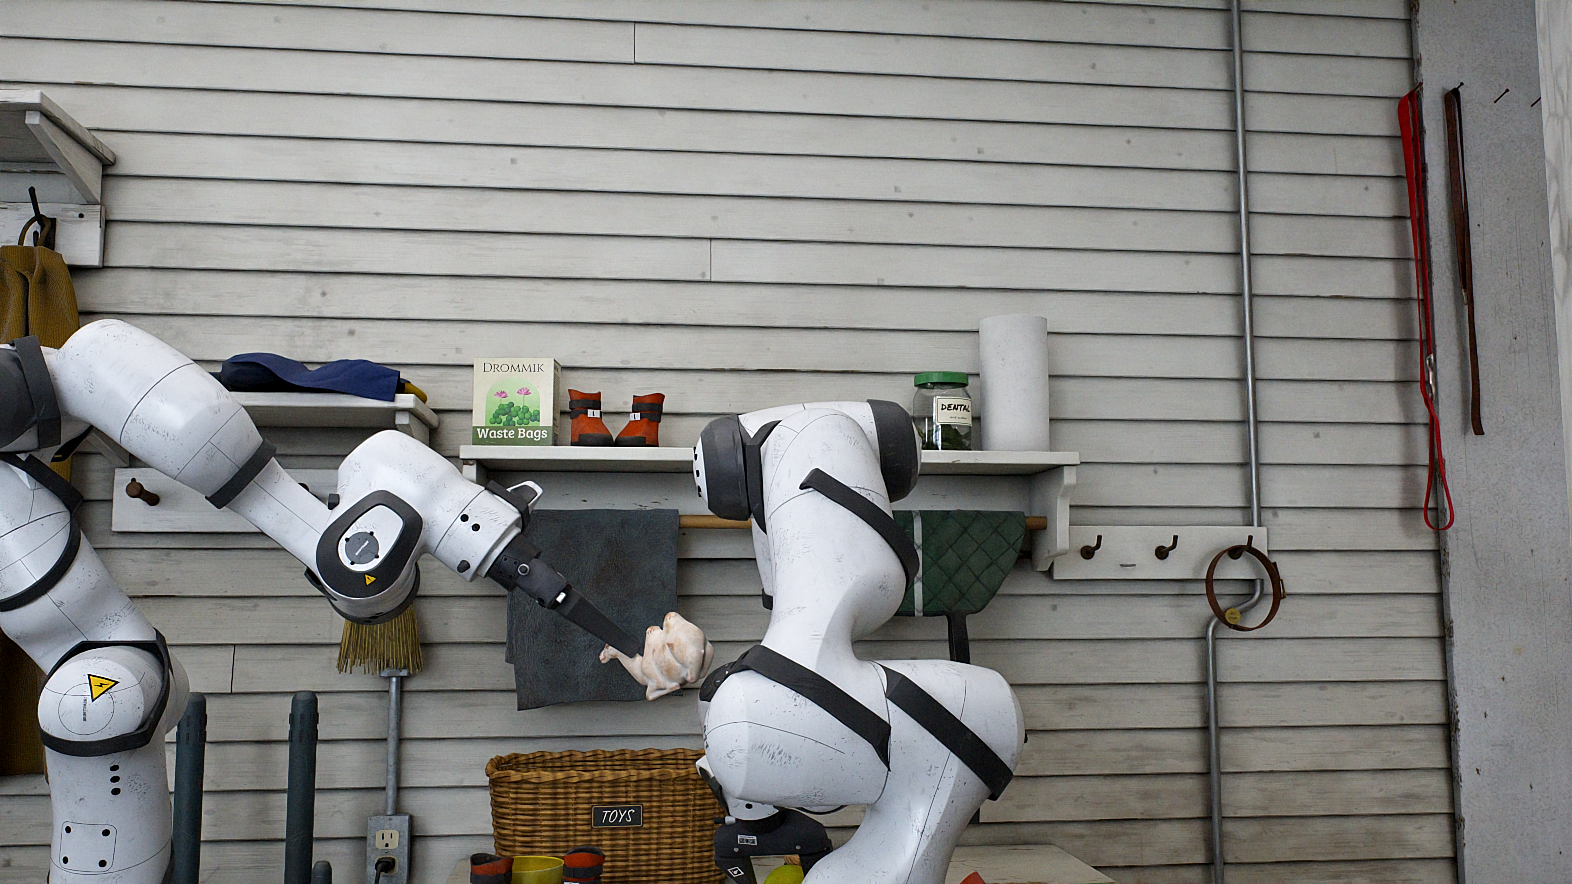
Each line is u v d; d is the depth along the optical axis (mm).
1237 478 2330
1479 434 2334
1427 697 2327
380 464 1366
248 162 2188
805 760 984
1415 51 2444
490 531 1369
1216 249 2367
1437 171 2411
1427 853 2292
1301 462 2343
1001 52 2366
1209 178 2388
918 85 2342
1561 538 2361
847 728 994
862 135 2318
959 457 2050
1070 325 2322
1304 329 2372
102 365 1321
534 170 2242
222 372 1890
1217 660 2289
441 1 2254
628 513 2079
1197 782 2265
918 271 2301
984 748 1021
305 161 2200
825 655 1023
